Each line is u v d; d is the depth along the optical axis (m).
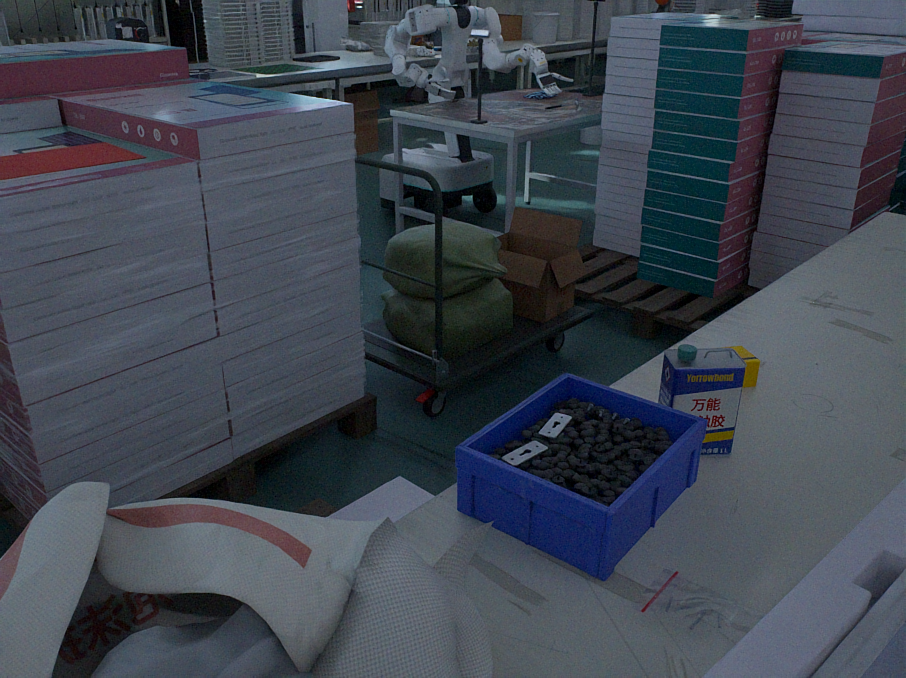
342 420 2.761
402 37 4.685
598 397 1.332
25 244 1.774
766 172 3.493
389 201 5.108
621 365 3.260
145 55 2.692
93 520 0.855
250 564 0.784
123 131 2.237
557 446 1.202
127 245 1.952
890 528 1.036
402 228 4.629
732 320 1.863
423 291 2.836
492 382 3.123
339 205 2.427
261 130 2.142
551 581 1.075
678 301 3.572
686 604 1.016
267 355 2.379
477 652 0.824
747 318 1.873
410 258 2.844
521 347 3.026
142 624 0.946
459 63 4.720
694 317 3.374
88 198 1.849
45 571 0.803
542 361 3.289
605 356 3.333
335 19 8.196
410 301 2.918
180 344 2.146
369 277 4.157
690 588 1.064
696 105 3.354
